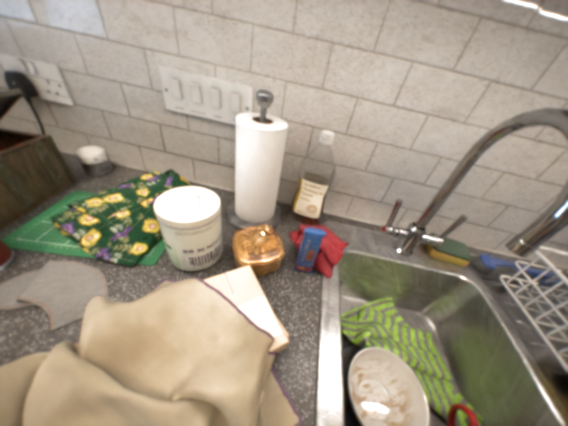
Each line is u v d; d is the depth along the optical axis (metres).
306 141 0.500
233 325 0.280
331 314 0.379
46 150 0.450
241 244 0.403
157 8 0.387
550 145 0.433
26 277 0.333
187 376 0.225
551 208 0.238
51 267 0.338
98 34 0.425
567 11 0.319
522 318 0.456
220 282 0.328
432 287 0.548
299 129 0.486
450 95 0.406
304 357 0.321
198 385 0.206
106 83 0.482
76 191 0.499
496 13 0.332
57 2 0.402
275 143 0.396
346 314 0.565
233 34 0.396
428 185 0.525
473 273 0.529
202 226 0.336
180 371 0.232
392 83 0.408
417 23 0.352
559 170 0.460
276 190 0.487
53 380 0.198
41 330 0.287
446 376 0.474
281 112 0.469
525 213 0.534
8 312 0.295
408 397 0.414
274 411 0.267
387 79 0.405
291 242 0.501
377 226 0.613
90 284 0.343
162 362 0.235
